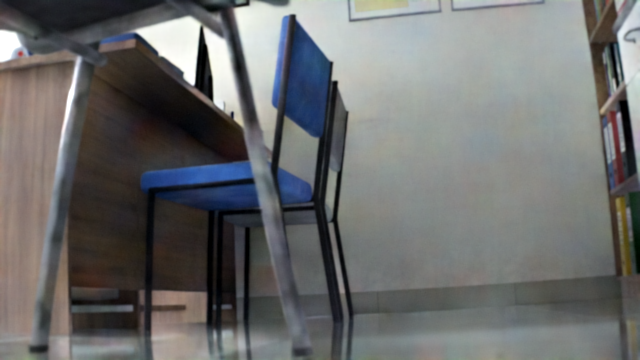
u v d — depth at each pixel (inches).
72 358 33.96
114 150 79.42
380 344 38.57
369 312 118.46
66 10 33.90
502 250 116.51
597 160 115.99
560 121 118.28
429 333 47.00
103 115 77.16
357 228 121.67
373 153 123.39
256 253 124.20
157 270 89.09
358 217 121.96
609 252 113.08
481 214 118.17
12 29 34.62
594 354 24.03
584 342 29.72
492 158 119.42
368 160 123.34
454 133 121.36
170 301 109.96
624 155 102.61
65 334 65.82
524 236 116.21
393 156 122.65
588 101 117.93
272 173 72.35
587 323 44.34
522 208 117.06
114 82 79.06
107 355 36.20
